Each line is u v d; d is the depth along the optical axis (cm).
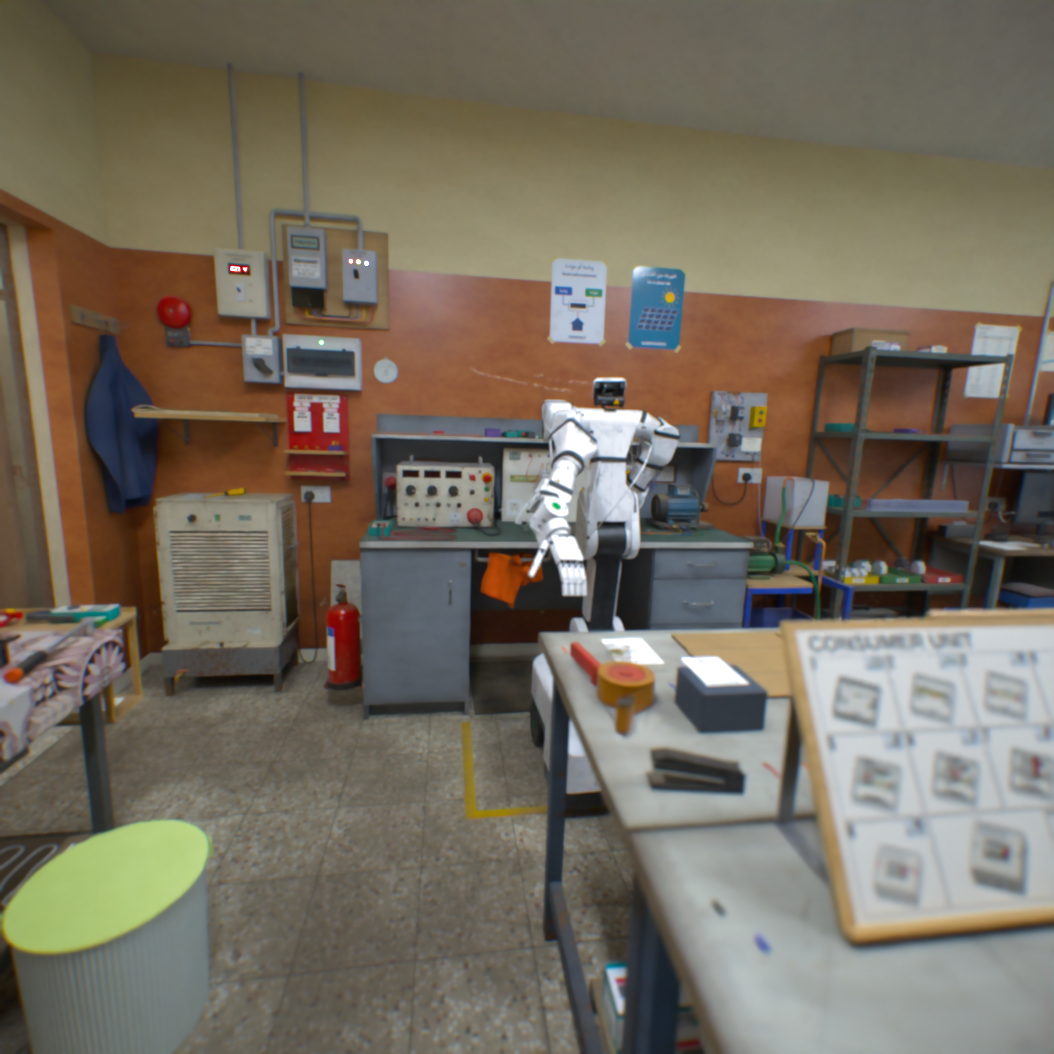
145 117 253.2
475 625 319.3
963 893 59.4
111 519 261.9
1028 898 60.2
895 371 329.4
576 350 299.9
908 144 298.9
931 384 334.3
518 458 288.1
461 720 252.6
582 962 140.0
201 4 215.7
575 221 288.0
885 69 239.7
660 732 94.4
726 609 265.4
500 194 280.5
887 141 296.5
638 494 227.8
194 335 271.7
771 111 272.2
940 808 62.1
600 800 190.2
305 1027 123.2
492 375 295.7
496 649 323.0
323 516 295.9
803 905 60.7
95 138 249.9
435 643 247.1
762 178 298.1
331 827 183.4
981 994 51.8
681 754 79.7
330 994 130.3
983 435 317.1
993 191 318.3
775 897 61.6
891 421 334.8
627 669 105.4
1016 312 334.0
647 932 71.9
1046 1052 47.2
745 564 262.6
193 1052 117.9
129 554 276.8
